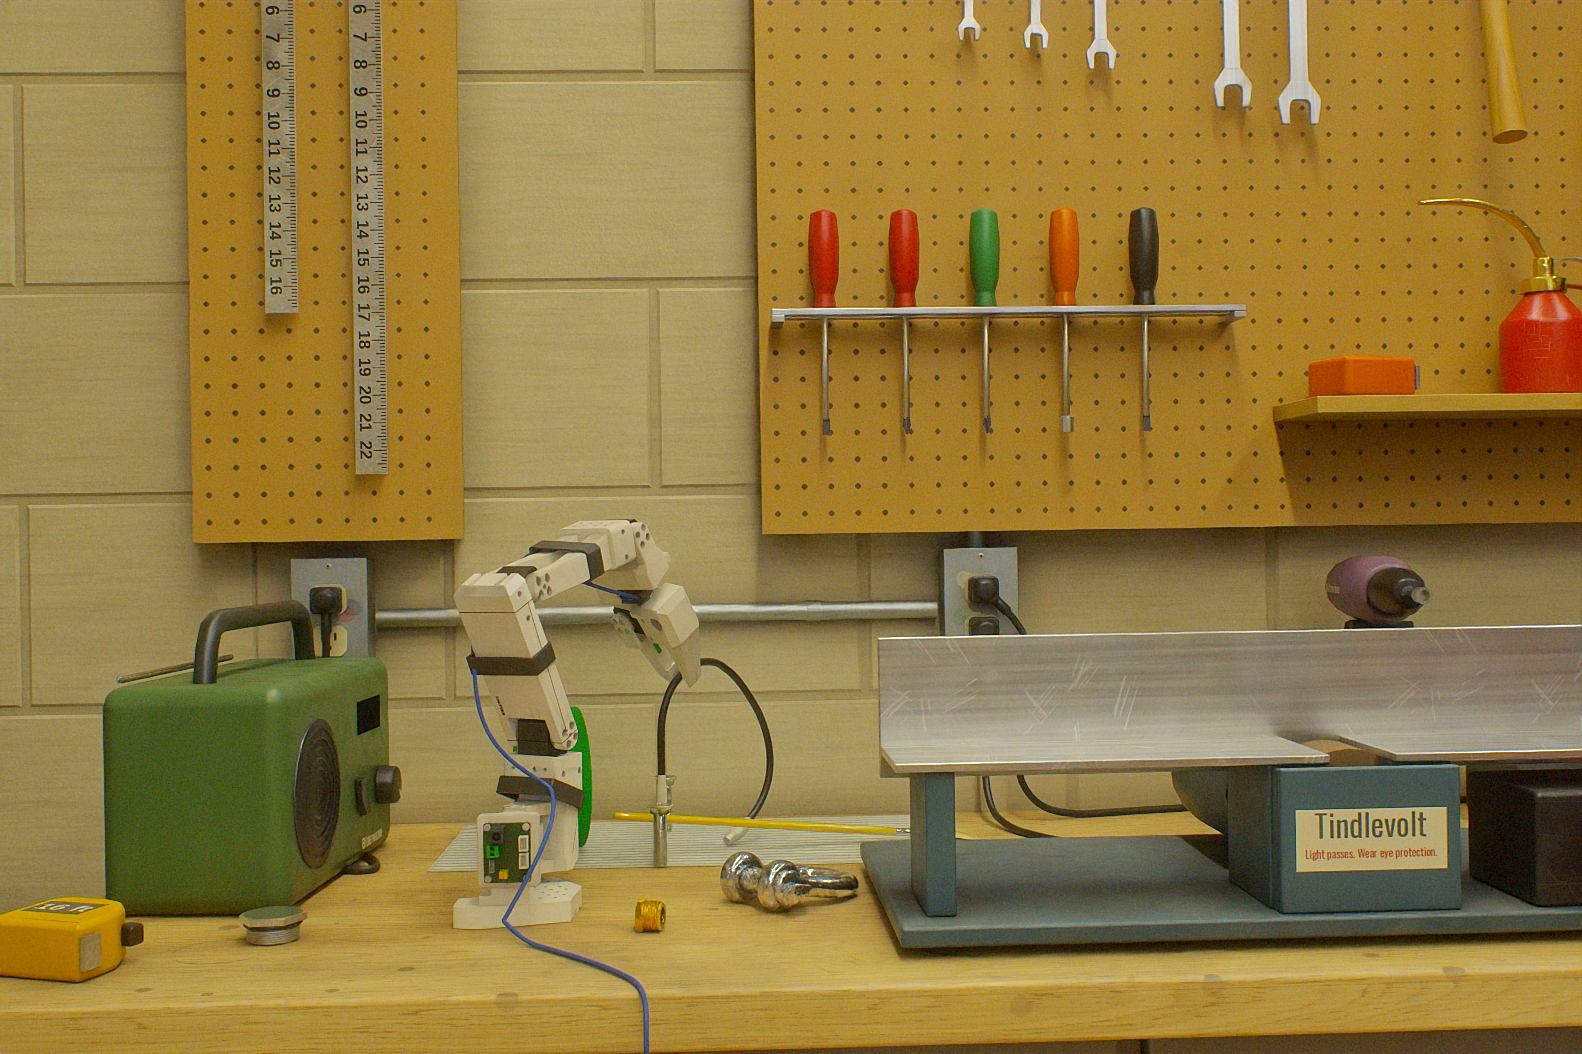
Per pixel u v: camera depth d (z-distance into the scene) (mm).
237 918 1213
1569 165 1599
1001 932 1065
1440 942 1090
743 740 1625
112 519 1601
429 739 1613
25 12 1598
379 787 1443
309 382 1549
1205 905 1111
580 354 1619
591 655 1619
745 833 1469
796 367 1568
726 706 1625
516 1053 999
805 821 1582
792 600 1628
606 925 1174
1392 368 1503
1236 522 1585
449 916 1210
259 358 1548
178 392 1603
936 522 1573
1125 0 1581
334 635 1566
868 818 1593
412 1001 996
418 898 1272
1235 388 1585
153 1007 990
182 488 1603
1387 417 1548
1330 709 1195
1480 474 1595
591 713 1619
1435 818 1084
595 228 1620
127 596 1601
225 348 1546
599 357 1620
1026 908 1111
